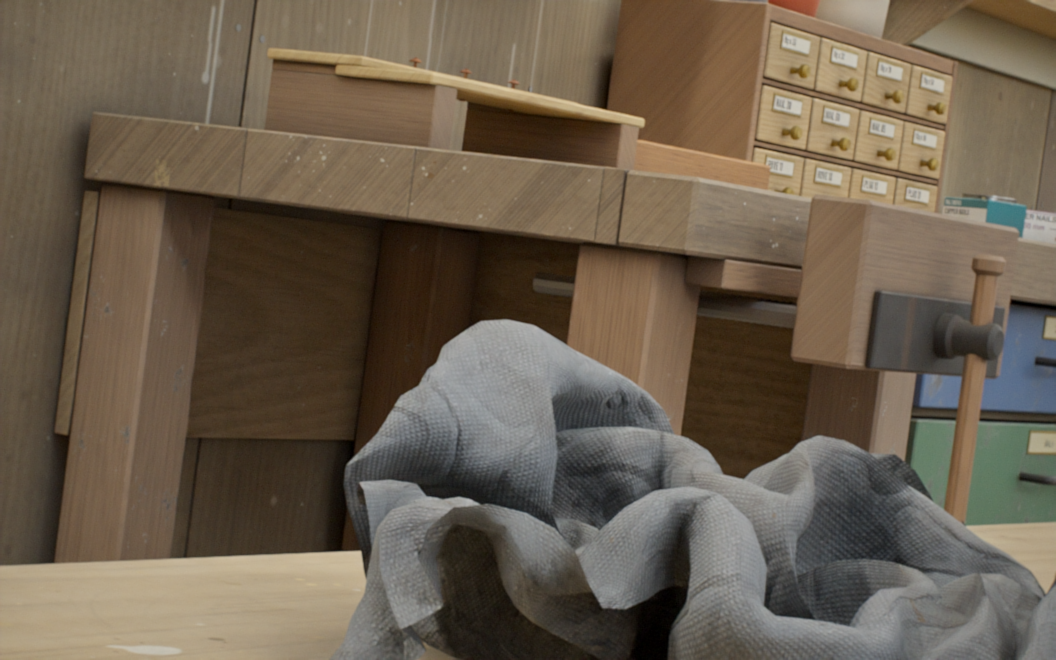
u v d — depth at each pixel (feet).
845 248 7.870
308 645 1.308
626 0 11.650
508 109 9.403
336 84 8.670
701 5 11.453
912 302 8.091
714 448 9.914
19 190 8.864
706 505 1.192
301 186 8.522
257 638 1.310
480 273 10.492
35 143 8.899
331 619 1.404
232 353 9.760
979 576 1.266
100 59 9.107
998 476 10.201
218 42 9.603
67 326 9.139
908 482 1.507
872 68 12.159
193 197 9.032
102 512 8.988
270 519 10.210
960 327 8.221
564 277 8.547
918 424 9.543
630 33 11.633
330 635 1.349
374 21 10.355
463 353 1.393
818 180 11.849
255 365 9.879
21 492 9.055
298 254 10.007
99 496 8.997
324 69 8.698
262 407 9.945
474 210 8.170
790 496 1.308
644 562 1.180
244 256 9.746
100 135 8.974
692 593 1.159
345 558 1.667
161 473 9.076
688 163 10.456
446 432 1.344
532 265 10.366
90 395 9.037
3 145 8.777
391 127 8.548
